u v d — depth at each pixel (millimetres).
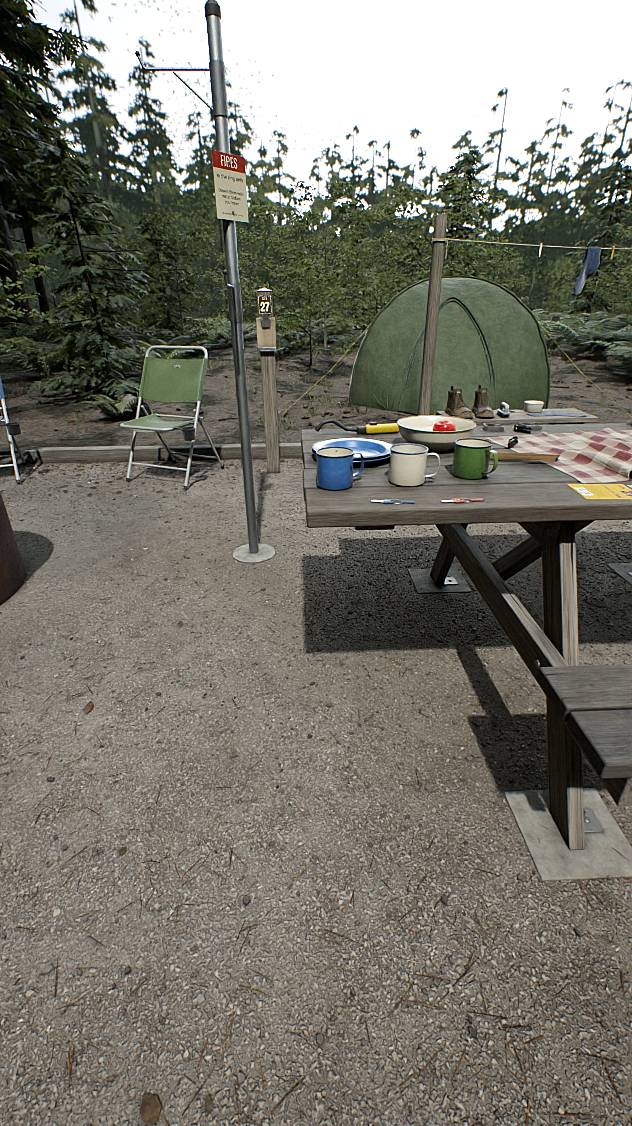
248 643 1837
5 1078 807
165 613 2024
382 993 899
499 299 5449
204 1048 833
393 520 1026
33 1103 782
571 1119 760
